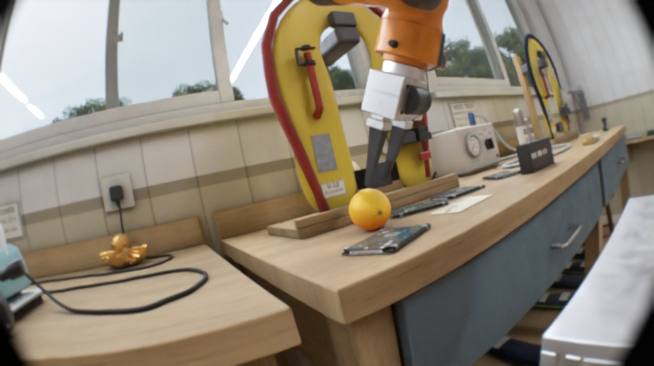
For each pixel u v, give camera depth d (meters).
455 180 0.740
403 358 0.334
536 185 0.455
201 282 0.350
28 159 0.561
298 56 0.596
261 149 0.892
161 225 0.730
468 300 0.343
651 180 1.493
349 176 0.646
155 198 0.748
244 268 0.758
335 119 0.649
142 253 0.585
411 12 0.358
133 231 0.694
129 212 0.712
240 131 0.871
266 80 0.595
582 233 0.557
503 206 0.390
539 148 0.620
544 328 0.902
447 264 0.315
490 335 0.361
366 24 0.719
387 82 0.392
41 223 0.583
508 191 0.486
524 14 1.974
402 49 0.378
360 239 0.441
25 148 0.603
